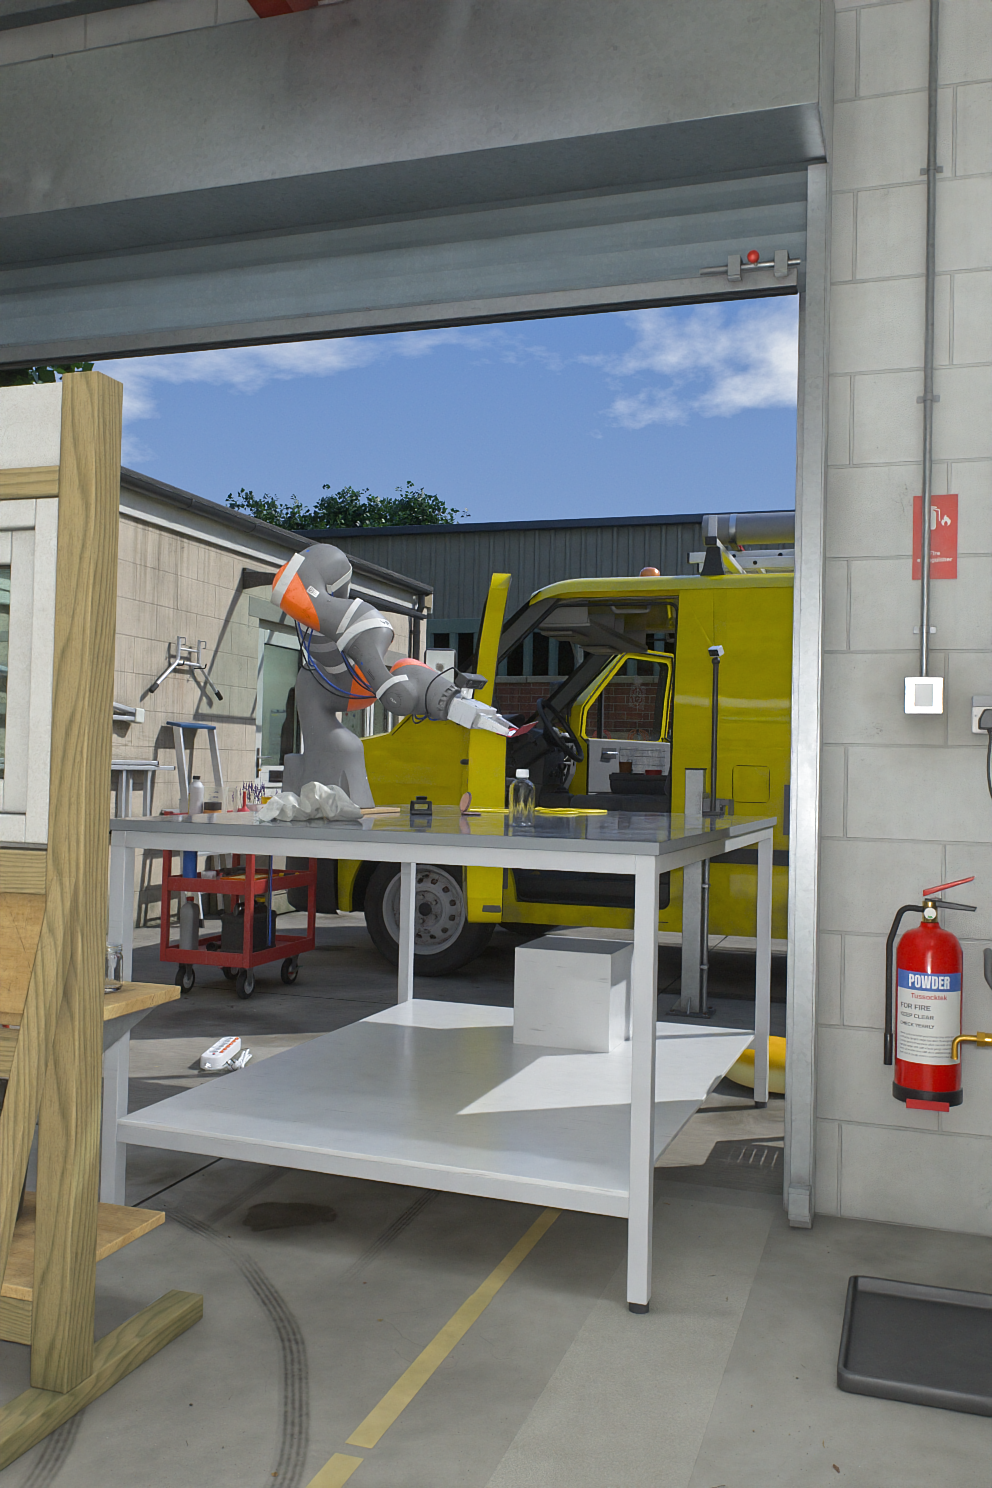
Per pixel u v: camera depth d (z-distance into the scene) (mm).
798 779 2895
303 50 3067
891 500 2949
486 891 5031
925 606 2894
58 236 3452
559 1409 2026
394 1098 3034
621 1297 2461
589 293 3078
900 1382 2076
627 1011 3763
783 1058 4040
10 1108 1881
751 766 5626
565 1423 1984
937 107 2943
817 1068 2963
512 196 3147
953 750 2888
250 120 3107
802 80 2683
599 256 3106
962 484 2900
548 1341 2266
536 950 3653
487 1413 2009
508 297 3144
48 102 3302
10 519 2039
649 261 3071
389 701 3098
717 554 5871
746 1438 1952
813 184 2926
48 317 3623
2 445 2123
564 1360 2194
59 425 2088
